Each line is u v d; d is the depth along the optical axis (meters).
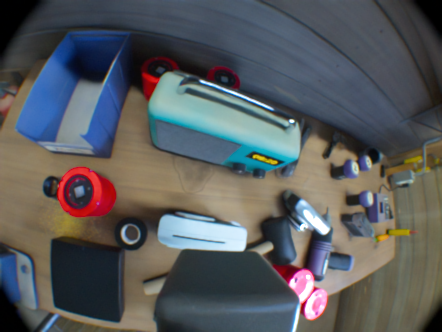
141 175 0.309
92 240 0.246
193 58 0.354
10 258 0.135
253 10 0.232
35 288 0.160
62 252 0.189
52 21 0.170
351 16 0.195
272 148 0.250
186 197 0.332
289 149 0.257
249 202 0.379
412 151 0.638
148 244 0.284
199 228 0.213
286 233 0.326
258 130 0.240
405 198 1.085
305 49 0.301
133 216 0.286
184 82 0.187
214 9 0.235
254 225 0.370
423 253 0.788
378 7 0.151
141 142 0.323
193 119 0.212
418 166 0.818
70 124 0.268
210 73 0.330
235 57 0.348
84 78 0.295
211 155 0.300
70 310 0.163
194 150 0.290
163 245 0.294
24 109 0.145
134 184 0.300
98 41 0.235
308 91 0.431
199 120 0.214
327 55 0.302
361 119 0.516
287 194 0.393
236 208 0.364
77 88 0.285
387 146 0.669
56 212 0.228
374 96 0.384
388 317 0.847
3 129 0.189
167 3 0.216
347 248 0.471
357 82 0.354
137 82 0.347
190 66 0.380
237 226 0.237
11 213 0.177
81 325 0.579
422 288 0.668
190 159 0.353
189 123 0.214
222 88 0.192
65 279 0.178
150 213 0.299
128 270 0.258
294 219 0.363
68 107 0.270
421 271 0.746
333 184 0.504
